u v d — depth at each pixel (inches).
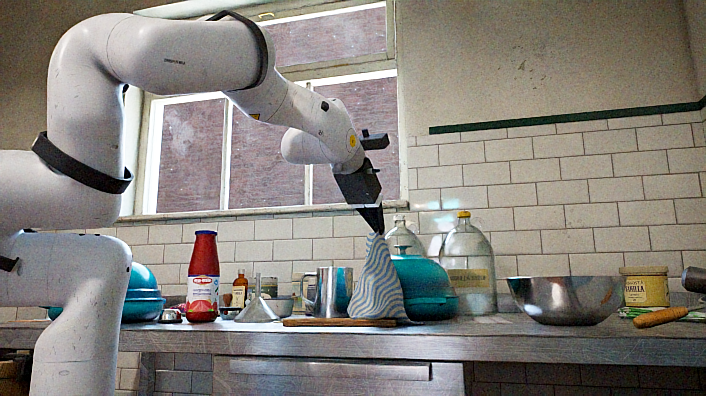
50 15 87.84
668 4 59.91
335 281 50.40
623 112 58.61
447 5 67.68
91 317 23.17
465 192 61.91
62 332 22.63
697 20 56.10
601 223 57.03
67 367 22.38
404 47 68.18
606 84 60.02
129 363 69.86
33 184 21.47
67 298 23.37
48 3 88.57
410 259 44.07
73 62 21.76
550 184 59.37
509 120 62.04
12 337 40.57
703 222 54.33
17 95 86.16
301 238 66.68
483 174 61.76
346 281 51.10
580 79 60.96
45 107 83.85
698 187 55.15
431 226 62.22
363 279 41.72
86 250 23.75
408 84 66.94
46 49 86.46
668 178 56.11
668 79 58.25
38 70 85.98
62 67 21.47
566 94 61.06
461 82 64.99
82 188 22.16
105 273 23.70
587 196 58.00
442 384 31.23
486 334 30.90
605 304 35.06
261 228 68.48
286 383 33.93
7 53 88.87
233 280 68.07
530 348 30.07
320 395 33.15
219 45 22.11
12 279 22.32
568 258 57.31
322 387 33.22
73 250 23.54
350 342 33.07
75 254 23.46
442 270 44.75
